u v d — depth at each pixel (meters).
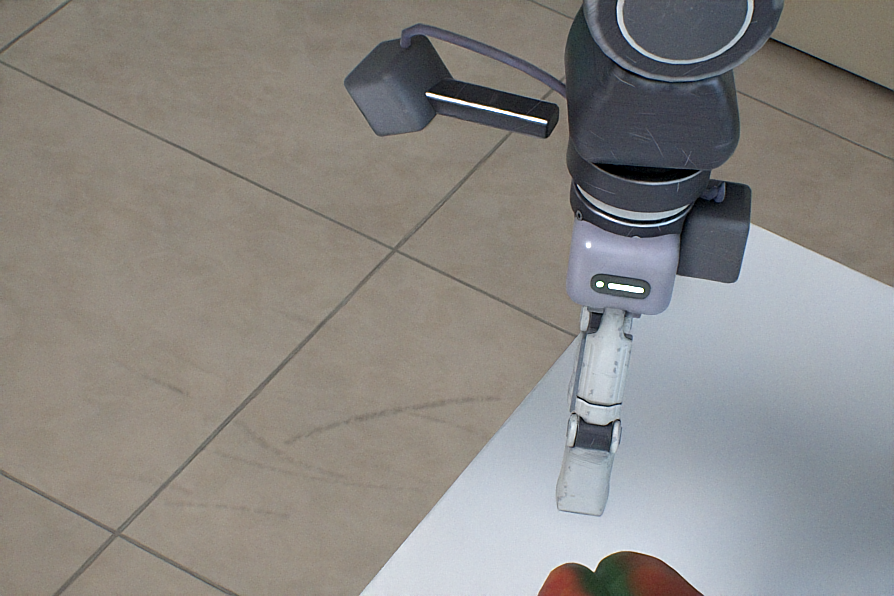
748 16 0.755
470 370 2.294
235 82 2.560
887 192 2.594
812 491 1.160
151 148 2.460
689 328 1.232
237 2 2.664
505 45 2.682
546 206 2.489
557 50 2.690
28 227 2.345
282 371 2.254
